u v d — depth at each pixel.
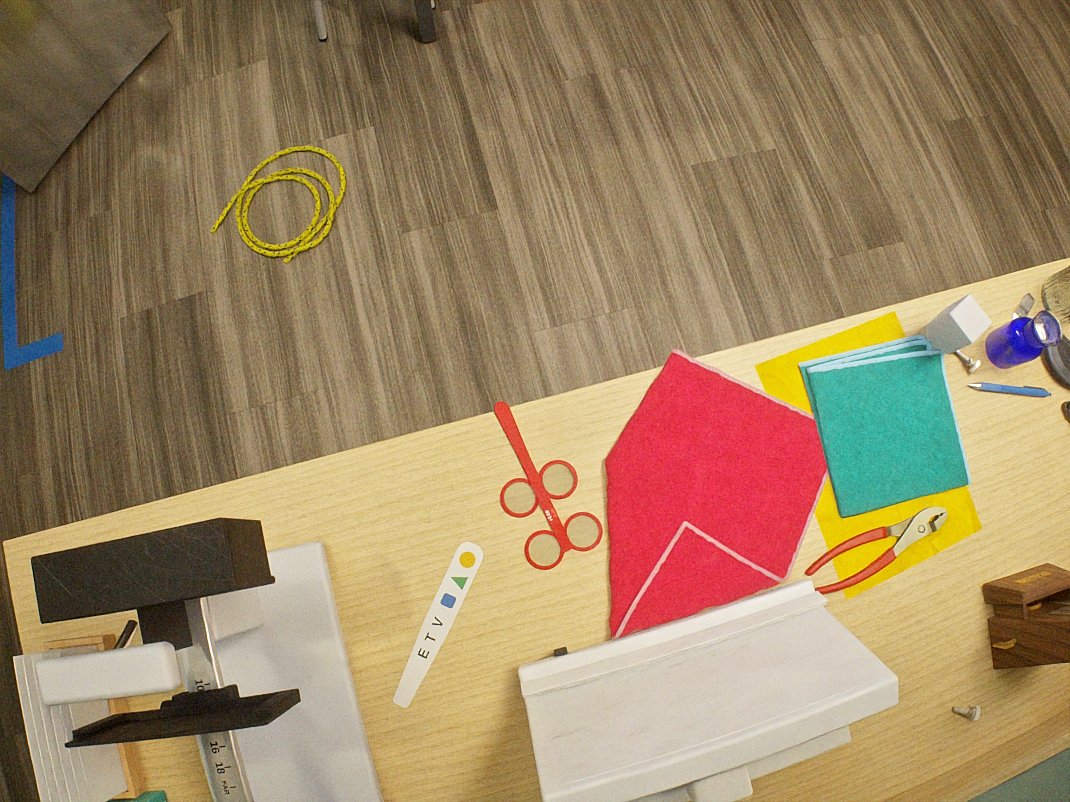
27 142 1.557
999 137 1.735
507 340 1.610
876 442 0.804
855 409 0.811
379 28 1.777
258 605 0.739
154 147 1.712
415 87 1.739
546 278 1.639
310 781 0.713
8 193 1.694
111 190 1.689
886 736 0.745
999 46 1.803
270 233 1.661
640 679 0.699
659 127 1.718
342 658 0.742
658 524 0.791
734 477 0.803
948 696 0.753
